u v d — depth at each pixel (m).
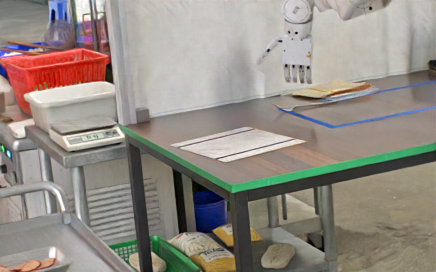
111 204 3.461
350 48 3.008
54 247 2.030
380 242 3.944
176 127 2.636
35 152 3.319
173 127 2.639
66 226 2.235
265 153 2.293
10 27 12.694
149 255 2.808
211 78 2.841
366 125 2.475
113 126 2.892
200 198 3.849
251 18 2.868
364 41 3.028
